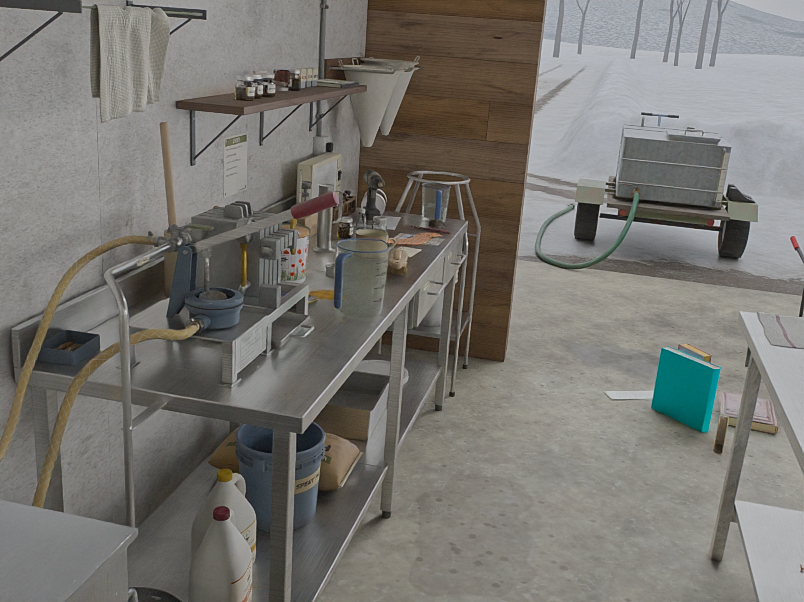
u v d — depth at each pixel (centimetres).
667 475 347.1
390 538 290.6
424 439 362.1
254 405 178.2
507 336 454.1
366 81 367.9
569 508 317.4
